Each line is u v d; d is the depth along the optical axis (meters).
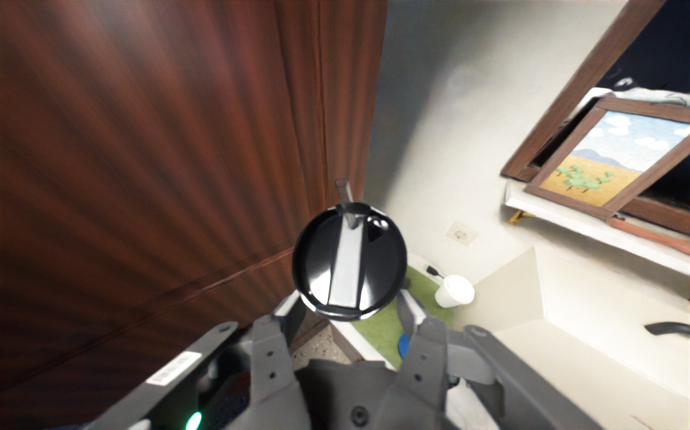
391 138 0.549
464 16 0.315
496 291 0.405
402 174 0.592
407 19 0.371
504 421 0.052
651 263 0.315
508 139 0.366
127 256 0.207
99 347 0.249
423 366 0.050
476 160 0.426
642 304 0.274
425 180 0.547
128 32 0.119
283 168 0.267
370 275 0.121
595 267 0.376
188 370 0.053
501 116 0.355
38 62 0.104
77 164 0.141
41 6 0.094
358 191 0.420
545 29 0.265
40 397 0.233
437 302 0.571
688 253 0.226
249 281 0.376
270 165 0.251
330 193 0.363
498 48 0.309
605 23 0.229
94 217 0.167
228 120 0.189
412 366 0.050
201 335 0.388
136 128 0.151
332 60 0.212
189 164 0.192
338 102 0.251
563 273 0.314
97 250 0.184
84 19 0.106
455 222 0.549
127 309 0.251
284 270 0.434
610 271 0.362
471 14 0.308
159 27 0.126
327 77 0.221
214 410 0.837
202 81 0.159
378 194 0.722
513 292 0.347
